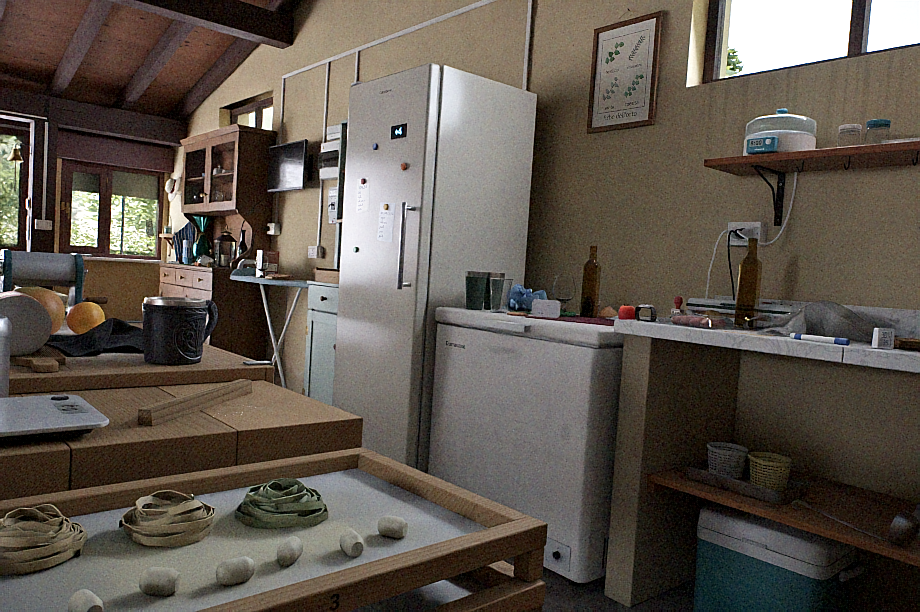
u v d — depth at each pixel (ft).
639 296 9.112
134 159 22.219
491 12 11.371
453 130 9.091
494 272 9.779
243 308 17.078
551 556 7.413
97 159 21.527
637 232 9.151
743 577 6.424
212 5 15.422
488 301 9.026
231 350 16.967
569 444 7.260
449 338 8.777
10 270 6.057
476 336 8.390
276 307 17.166
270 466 2.451
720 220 8.264
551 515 7.435
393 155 9.350
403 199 9.161
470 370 8.464
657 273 8.909
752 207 7.965
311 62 15.991
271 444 2.703
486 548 1.897
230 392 3.156
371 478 2.578
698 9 8.674
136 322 5.495
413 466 9.117
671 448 7.229
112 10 16.728
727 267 8.188
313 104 15.889
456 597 2.046
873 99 7.022
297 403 3.171
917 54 6.731
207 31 18.007
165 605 1.556
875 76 7.011
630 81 9.215
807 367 7.475
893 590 6.819
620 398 7.088
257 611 1.447
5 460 2.129
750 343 5.920
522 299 9.226
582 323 7.563
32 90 20.277
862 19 7.439
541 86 10.499
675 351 7.128
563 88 10.166
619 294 9.356
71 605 1.459
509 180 9.822
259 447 2.672
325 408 3.102
